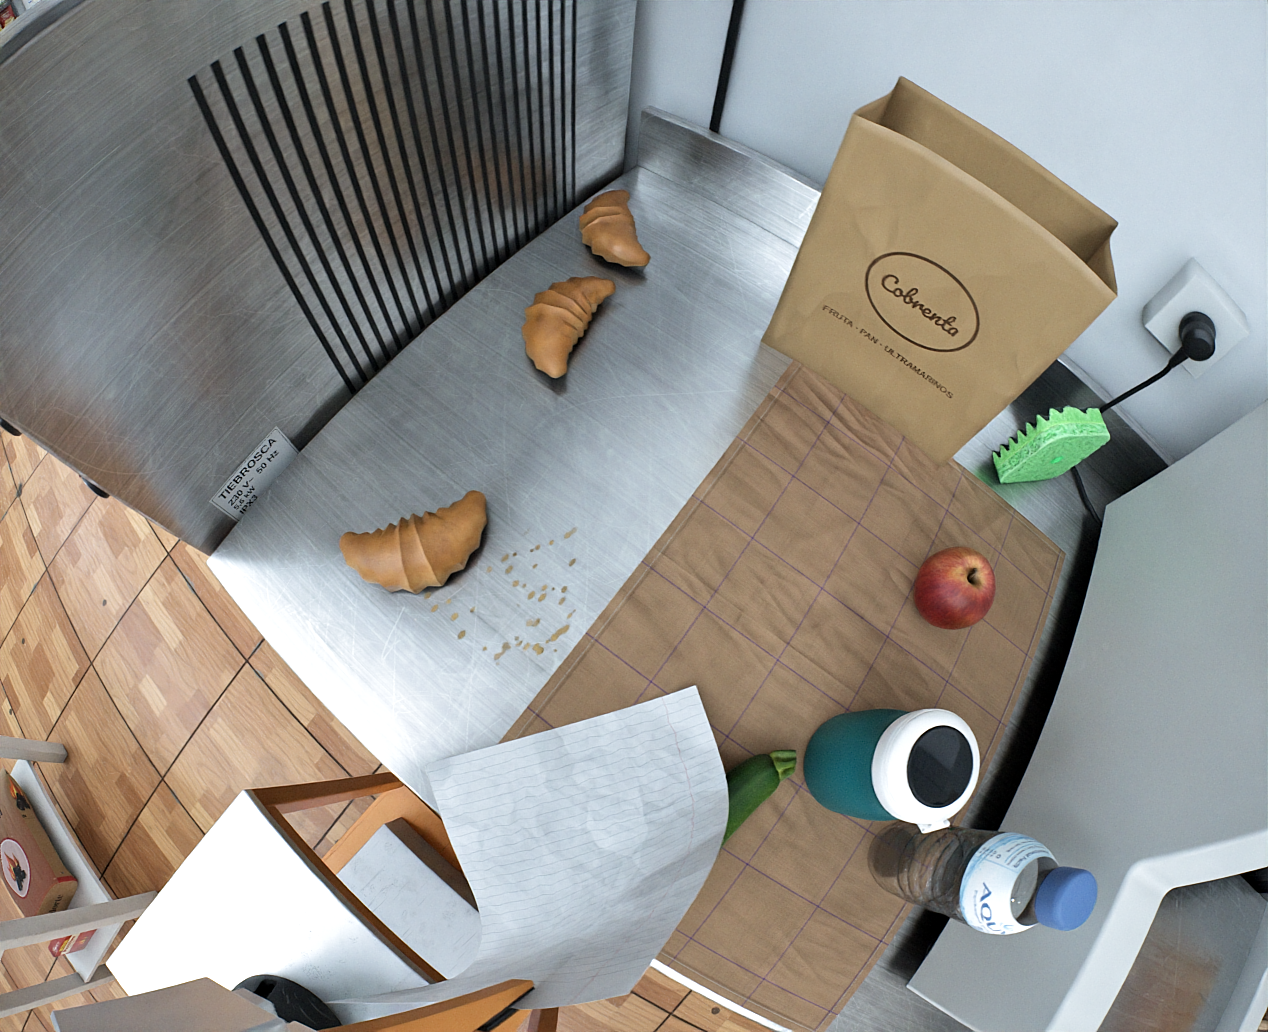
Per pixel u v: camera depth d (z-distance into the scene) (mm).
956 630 443
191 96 198
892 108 375
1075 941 207
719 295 562
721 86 513
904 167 318
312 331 410
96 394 255
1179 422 437
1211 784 186
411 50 301
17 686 1061
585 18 403
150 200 219
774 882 361
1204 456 336
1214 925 203
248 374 374
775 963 335
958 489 496
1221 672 224
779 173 533
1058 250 282
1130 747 275
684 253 582
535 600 434
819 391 523
